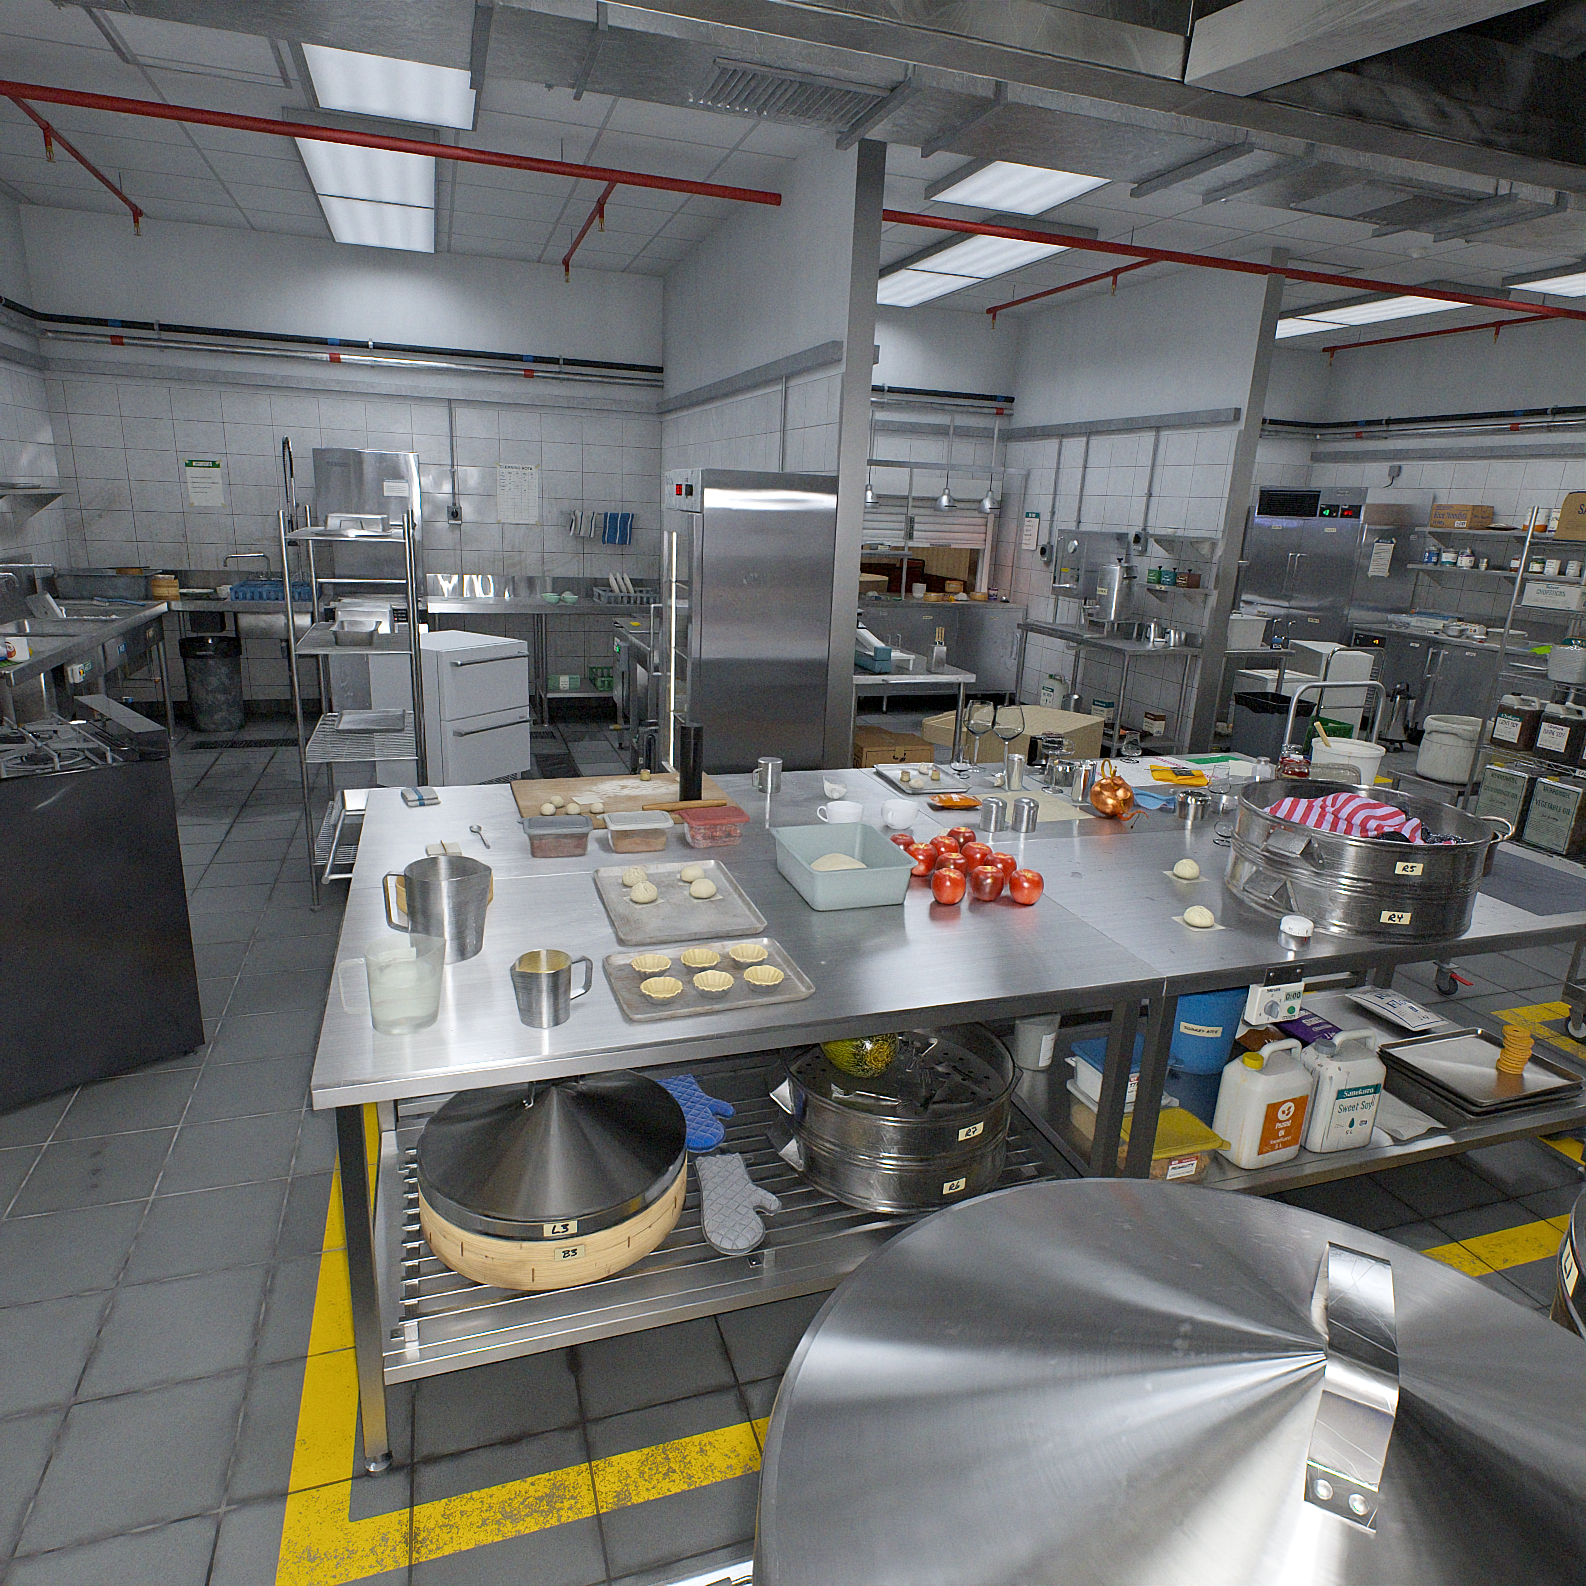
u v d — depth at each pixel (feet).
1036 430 26.808
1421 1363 1.575
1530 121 2.552
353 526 13.736
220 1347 6.623
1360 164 11.544
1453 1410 1.490
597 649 26.490
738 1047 5.686
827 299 14.624
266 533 23.358
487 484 24.556
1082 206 17.316
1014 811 9.379
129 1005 9.388
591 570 25.888
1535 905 8.106
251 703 24.218
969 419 27.978
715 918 7.109
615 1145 6.411
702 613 14.410
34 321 20.899
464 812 9.194
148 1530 5.459
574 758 21.530
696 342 21.782
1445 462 27.817
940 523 28.331
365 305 22.738
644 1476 5.886
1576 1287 2.771
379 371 23.180
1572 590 16.014
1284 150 11.201
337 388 22.868
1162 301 22.249
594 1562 5.401
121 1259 7.321
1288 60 2.037
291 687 24.204
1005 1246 2.060
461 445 24.140
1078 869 8.454
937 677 16.243
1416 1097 8.833
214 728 22.279
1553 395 25.067
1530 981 12.928
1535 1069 9.096
